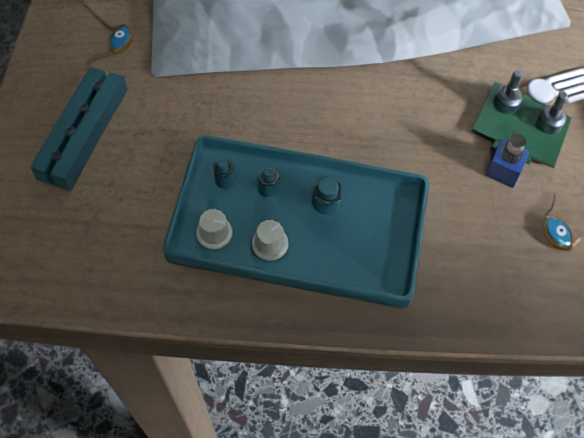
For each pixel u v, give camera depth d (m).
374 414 1.148
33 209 0.414
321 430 1.135
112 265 0.399
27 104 0.447
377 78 0.460
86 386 1.156
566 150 0.439
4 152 0.431
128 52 0.466
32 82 0.455
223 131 0.439
